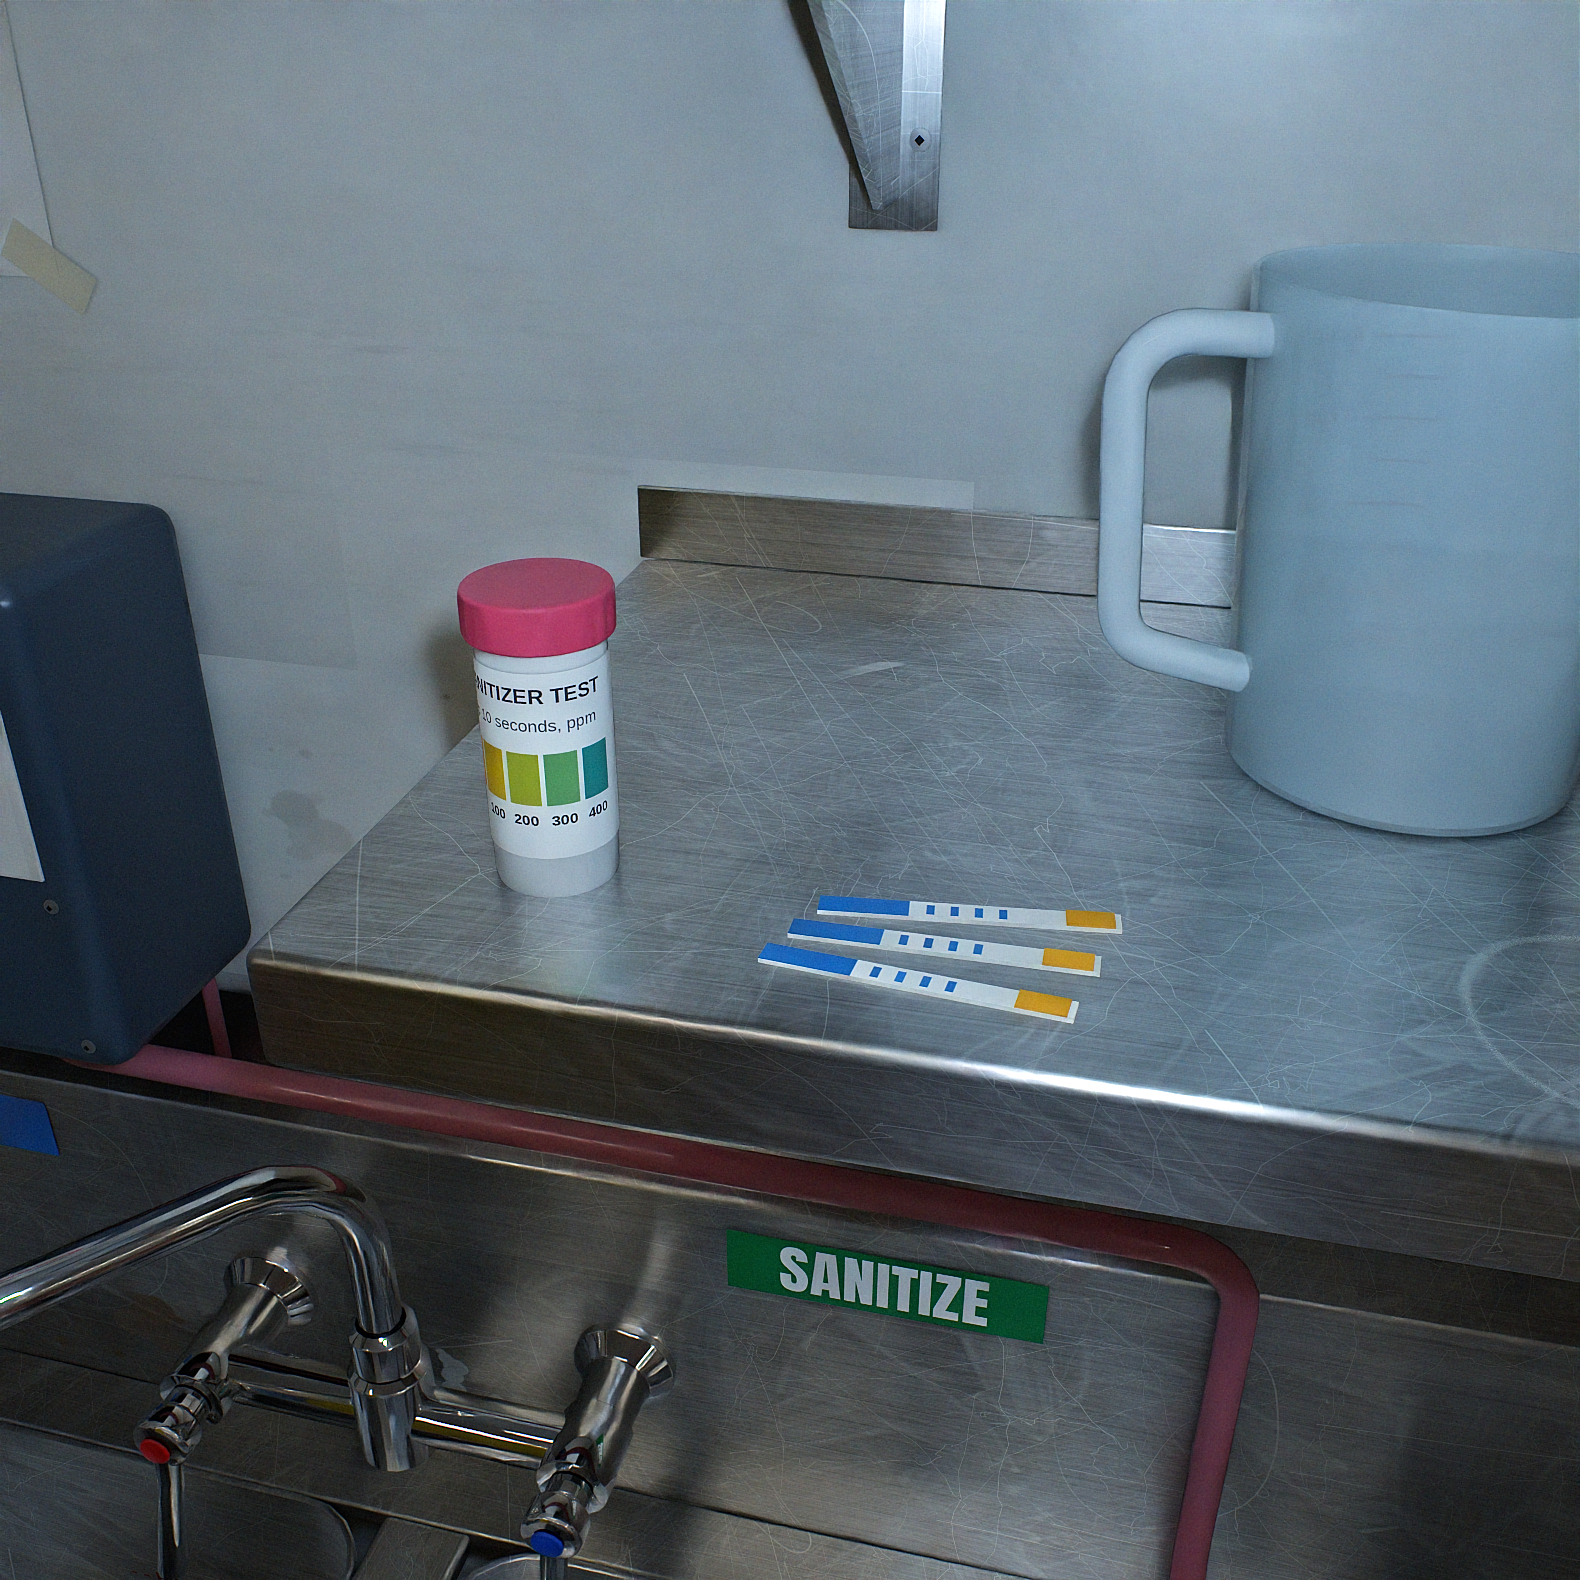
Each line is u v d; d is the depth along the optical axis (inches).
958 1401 28.53
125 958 25.84
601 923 14.78
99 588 24.13
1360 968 14.13
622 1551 30.82
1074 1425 28.09
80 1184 31.90
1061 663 20.55
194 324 24.56
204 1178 30.83
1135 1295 26.30
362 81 22.13
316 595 26.35
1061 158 20.37
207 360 24.80
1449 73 18.84
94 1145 31.21
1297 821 16.64
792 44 20.52
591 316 22.92
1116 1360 27.10
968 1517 29.94
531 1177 28.53
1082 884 15.45
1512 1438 25.76
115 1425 33.46
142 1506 33.44
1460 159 19.24
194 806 27.30
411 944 14.44
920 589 23.08
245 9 22.05
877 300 21.80
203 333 24.59
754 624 21.78
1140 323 21.08
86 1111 30.78
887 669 20.35
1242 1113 12.43
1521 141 18.98
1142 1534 28.99
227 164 23.19
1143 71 19.66
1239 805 16.97
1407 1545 27.47
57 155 23.79
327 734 27.65
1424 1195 12.35
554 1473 27.56
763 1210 27.52
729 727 18.73
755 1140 13.80
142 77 22.89
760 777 17.54
